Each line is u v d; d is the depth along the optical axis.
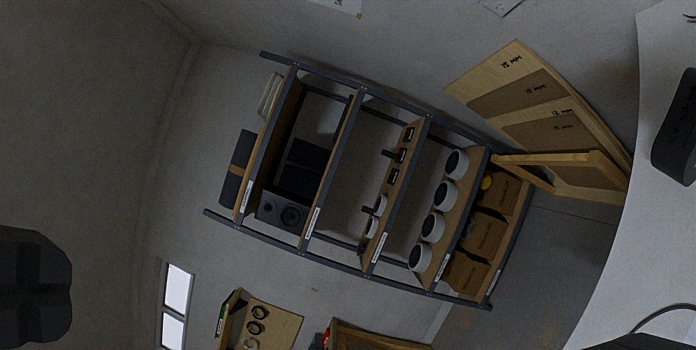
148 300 1.580
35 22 0.372
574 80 0.515
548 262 0.984
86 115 0.822
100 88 0.855
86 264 1.004
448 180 1.471
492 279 1.229
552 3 0.341
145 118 1.290
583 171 0.773
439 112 1.355
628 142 0.567
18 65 0.374
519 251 1.228
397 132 1.562
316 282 1.606
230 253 1.576
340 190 1.573
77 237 0.916
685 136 0.117
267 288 1.599
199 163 1.533
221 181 1.545
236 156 1.184
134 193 1.392
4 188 0.427
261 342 1.604
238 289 1.548
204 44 1.481
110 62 0.853
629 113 0.453
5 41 0.281
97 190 1.033
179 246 1.562
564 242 0.929
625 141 0.576
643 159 0.209
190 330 1.605
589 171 0.737
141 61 1.065
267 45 1.273
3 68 0.313
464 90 0.918
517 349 0.913
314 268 1.599
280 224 1.258
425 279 1.272
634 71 0.325
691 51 0.114
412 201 1.592
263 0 0.791
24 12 0.307
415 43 0.775
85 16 0.589
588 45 0.373
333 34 0.926
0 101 0.341
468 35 0.606
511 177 1.249
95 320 1.084
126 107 1.091
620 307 0.183
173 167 1.527
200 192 1.545
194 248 1.566
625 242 0.212
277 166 1.534
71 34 0.564
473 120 1.235
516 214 1.225
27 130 0.504
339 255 1.598
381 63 1.043
